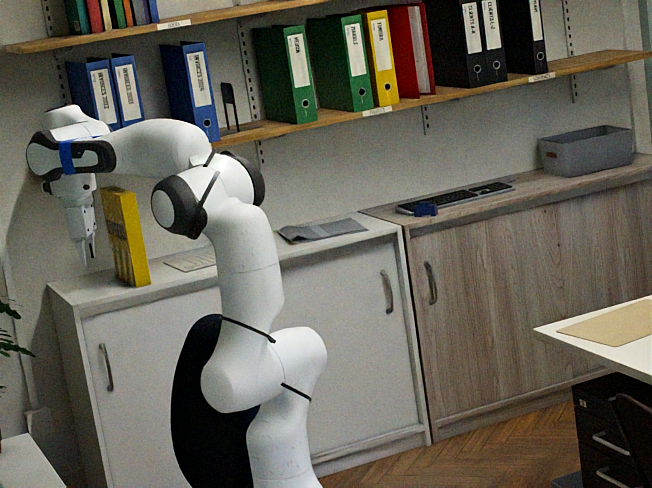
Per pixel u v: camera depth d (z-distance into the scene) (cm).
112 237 452.6
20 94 453.0
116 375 440.5
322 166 499.2
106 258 472.6
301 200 497.9
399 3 501.6
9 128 453.2
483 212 483.9
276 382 244.1
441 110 514.8
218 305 450.6
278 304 243.1
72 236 282.0
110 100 433.5
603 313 364.7
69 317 439.0
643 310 360.9
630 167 510.2
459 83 488.8
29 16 450.4
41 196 460.7
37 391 470.0
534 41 490.0
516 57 502.5
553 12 527.5
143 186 474.0
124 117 435.7
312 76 492.5
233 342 241.3
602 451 347.2
